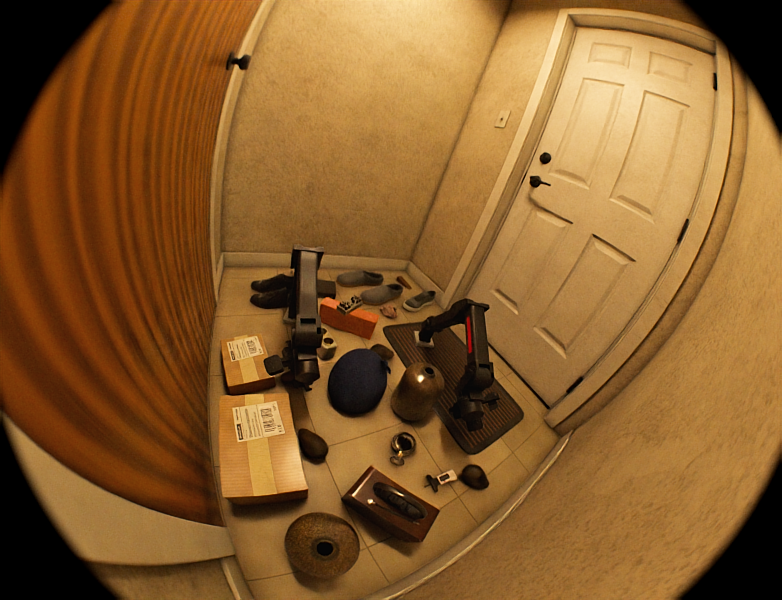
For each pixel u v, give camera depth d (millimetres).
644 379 455
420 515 355
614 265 709
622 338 626
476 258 1254
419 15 635
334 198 1171
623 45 325
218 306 832
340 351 890
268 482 330
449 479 555
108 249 125
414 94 968
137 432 139
